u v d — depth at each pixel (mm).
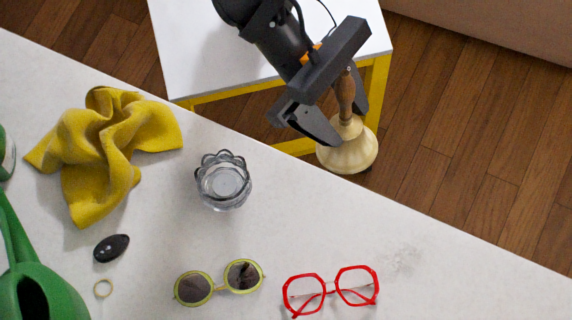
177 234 1425
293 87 1019
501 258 1407
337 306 1382
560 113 2146
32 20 2248
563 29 1975
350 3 1589
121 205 1443
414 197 2075
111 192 1410
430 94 2166
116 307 1385
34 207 1443
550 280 1394
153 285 1396
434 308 1380
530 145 2118
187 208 1440
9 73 1528
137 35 2230
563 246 2031
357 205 1439
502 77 2181
